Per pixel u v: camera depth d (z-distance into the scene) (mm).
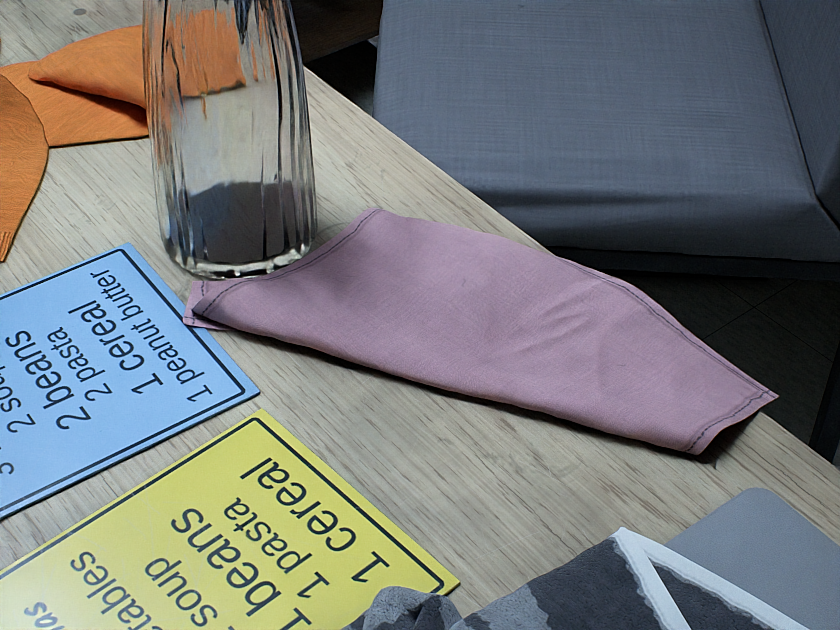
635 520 593
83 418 629
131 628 548
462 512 595
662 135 1434
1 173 758
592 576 555
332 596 560
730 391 647
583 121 1448
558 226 1409
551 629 534
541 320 673
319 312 664
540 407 628
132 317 677
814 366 1877
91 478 606
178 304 684
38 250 716
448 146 1410
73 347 662
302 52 2124
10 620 551
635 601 551
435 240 709
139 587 562
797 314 1951
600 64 1526
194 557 574
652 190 1392
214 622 551
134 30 861
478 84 1491
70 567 569
